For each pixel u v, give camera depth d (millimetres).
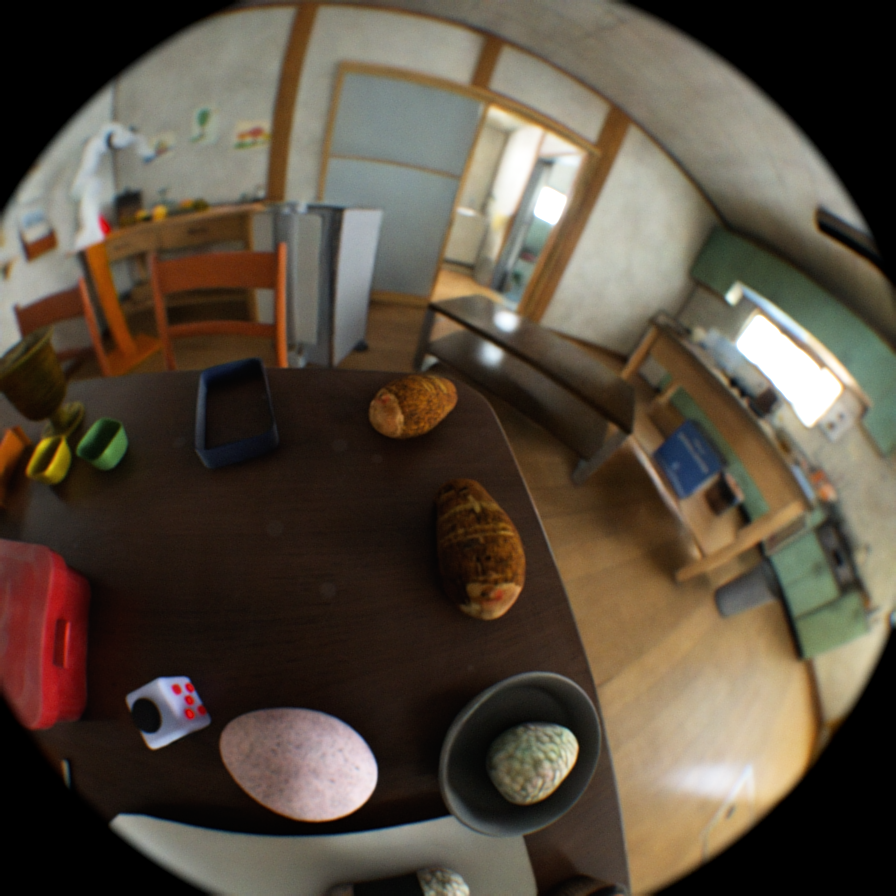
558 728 99
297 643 135
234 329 579
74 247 451
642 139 1046
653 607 978
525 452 1429
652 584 1062
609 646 834
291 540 176
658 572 1117
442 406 242
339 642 143
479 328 1256
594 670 764
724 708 595
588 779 77
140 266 1237
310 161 1207
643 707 657
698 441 1082
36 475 92
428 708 127
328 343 1235
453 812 65
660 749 515
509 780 74
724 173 781
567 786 79
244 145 942
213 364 1298
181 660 101
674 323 2469
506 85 859
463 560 150
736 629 930
